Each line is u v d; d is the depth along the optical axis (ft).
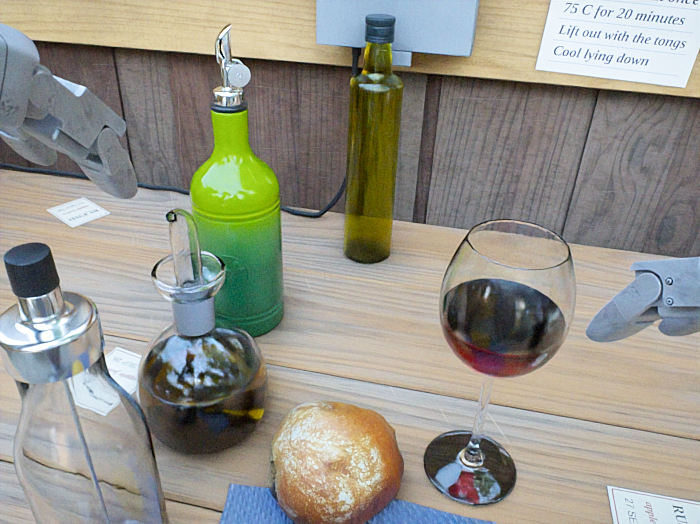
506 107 2.619
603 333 1.008
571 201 2.774
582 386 1.808
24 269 0.837
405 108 2.699
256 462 1.537
